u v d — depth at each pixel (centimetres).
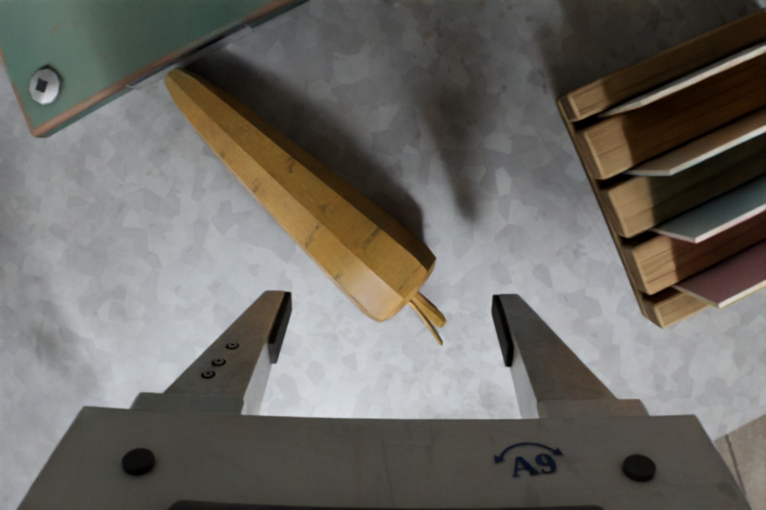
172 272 24.5
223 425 12.4
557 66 23.3
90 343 24.9
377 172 23.9
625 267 23.5
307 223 21.5
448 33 23.3
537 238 24.0
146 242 24.4
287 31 23.4
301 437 12.2
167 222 24.3
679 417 12.7
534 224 23.9
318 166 22.2
